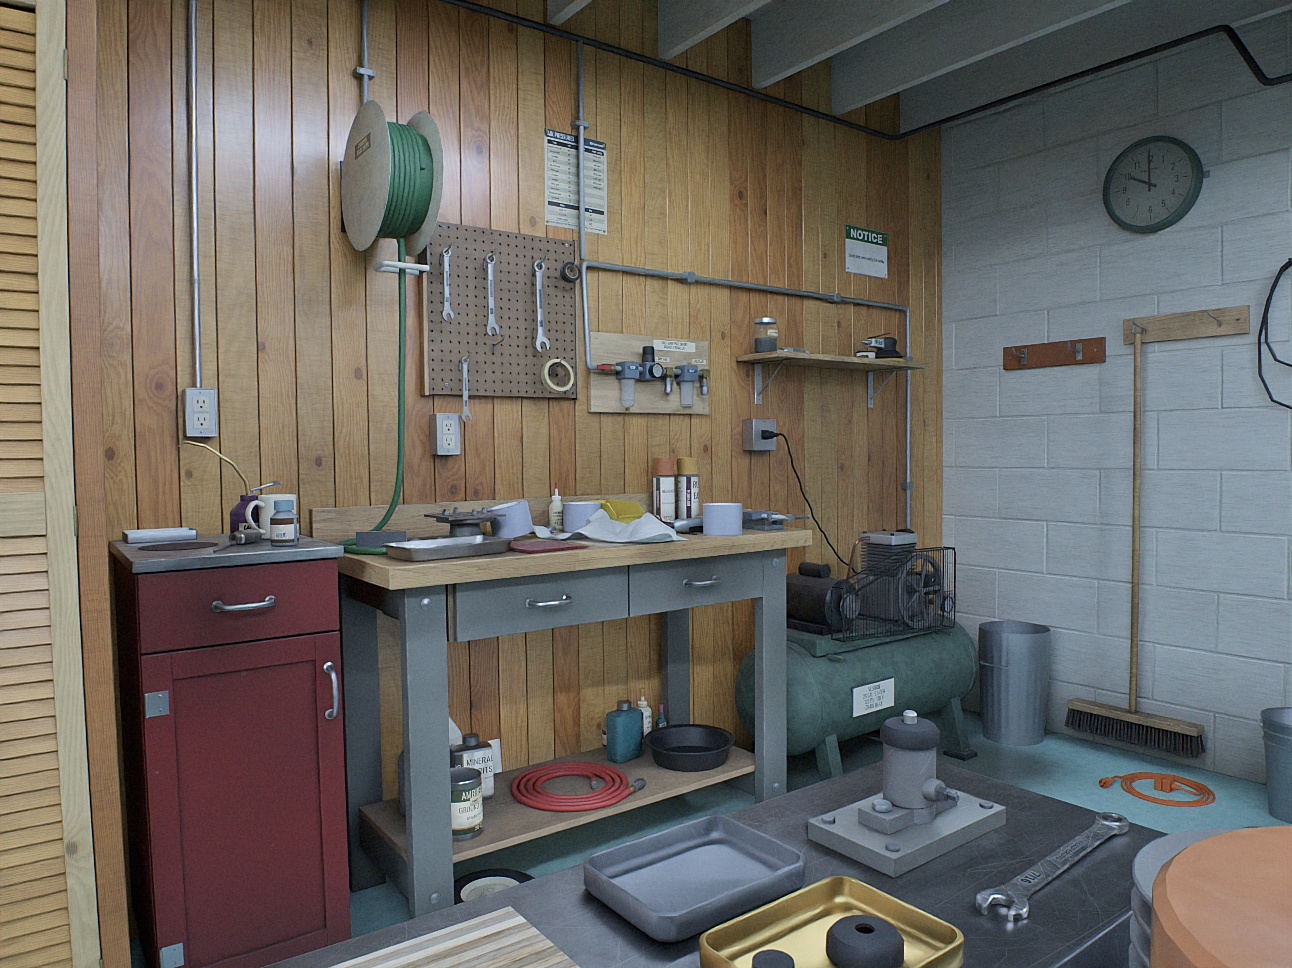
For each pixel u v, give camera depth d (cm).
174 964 158.5
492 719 246.7
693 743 259.8
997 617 351.2
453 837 197.4
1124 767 294.1
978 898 47.7
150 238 192.6
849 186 329.9
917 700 294.6
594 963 43.1
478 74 238.7
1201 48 281.4
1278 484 269.2
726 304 294.6
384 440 226.1
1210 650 286.8
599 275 264.1
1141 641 305.5
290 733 171.4
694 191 285.2
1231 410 279.7
